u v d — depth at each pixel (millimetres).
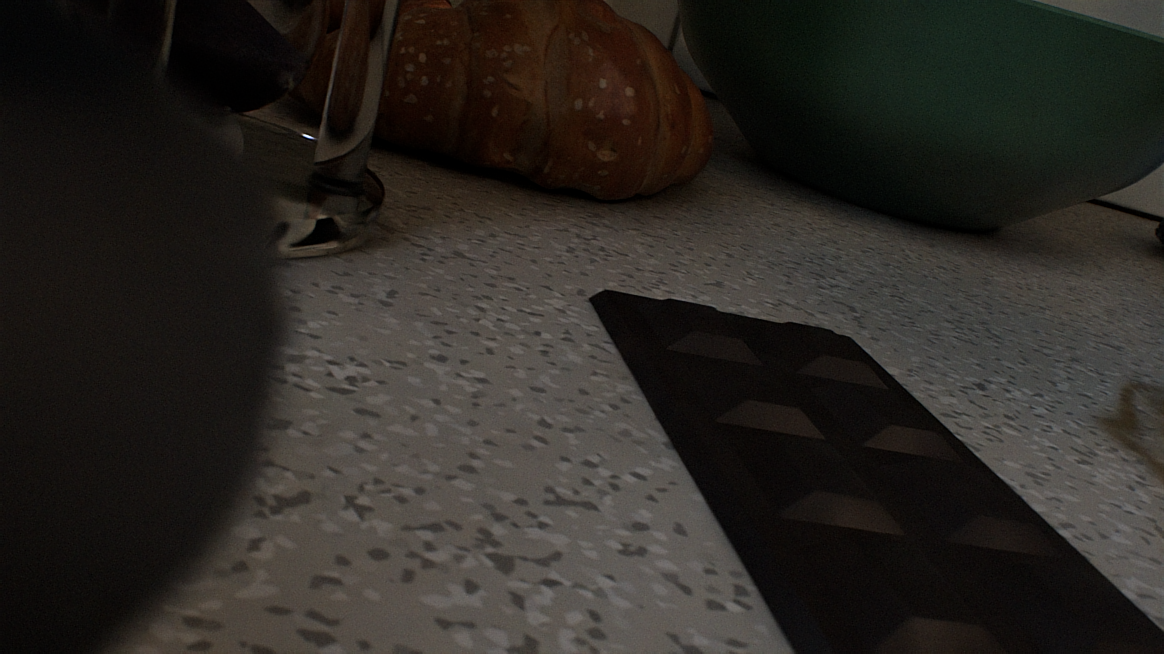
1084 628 152
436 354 200
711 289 284
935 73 378
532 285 250
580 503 164
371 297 218
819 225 394
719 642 140
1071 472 229
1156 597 185
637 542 158
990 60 370
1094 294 408
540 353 214
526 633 131
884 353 272
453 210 290
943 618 144
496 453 171
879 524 172
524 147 324
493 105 315
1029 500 210
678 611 144
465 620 131
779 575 153
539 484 166
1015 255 439
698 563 157
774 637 144
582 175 327
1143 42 362
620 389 208
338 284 220
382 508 148
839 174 436
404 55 320
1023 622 156
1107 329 360
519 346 214
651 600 145
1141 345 352
